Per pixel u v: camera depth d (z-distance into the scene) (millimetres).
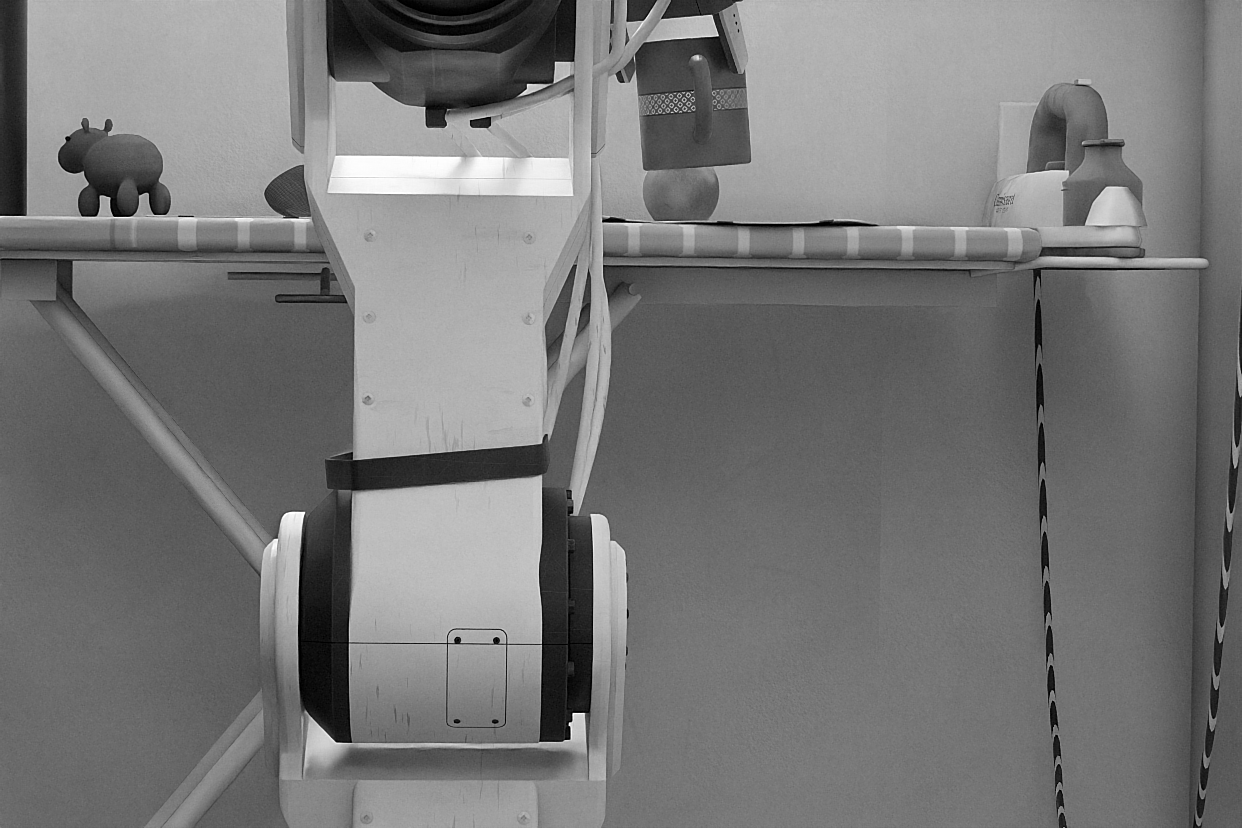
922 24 2499
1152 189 2524
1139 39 2517
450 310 1635
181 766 2468
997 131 2509
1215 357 2483
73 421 2448
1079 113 2300
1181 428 2535
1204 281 2516
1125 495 2533
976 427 2519
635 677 2501
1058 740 2452
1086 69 2514
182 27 2442
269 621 1624
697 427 2496
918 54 2500
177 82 2444
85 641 2456
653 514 2496
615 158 2480
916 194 2505
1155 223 2526
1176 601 2542
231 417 2460
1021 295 2517
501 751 1693
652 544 2497
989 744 2532
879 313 2507
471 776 1666
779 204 2495
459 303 1635
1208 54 2508
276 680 1624
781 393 2502
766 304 2256
